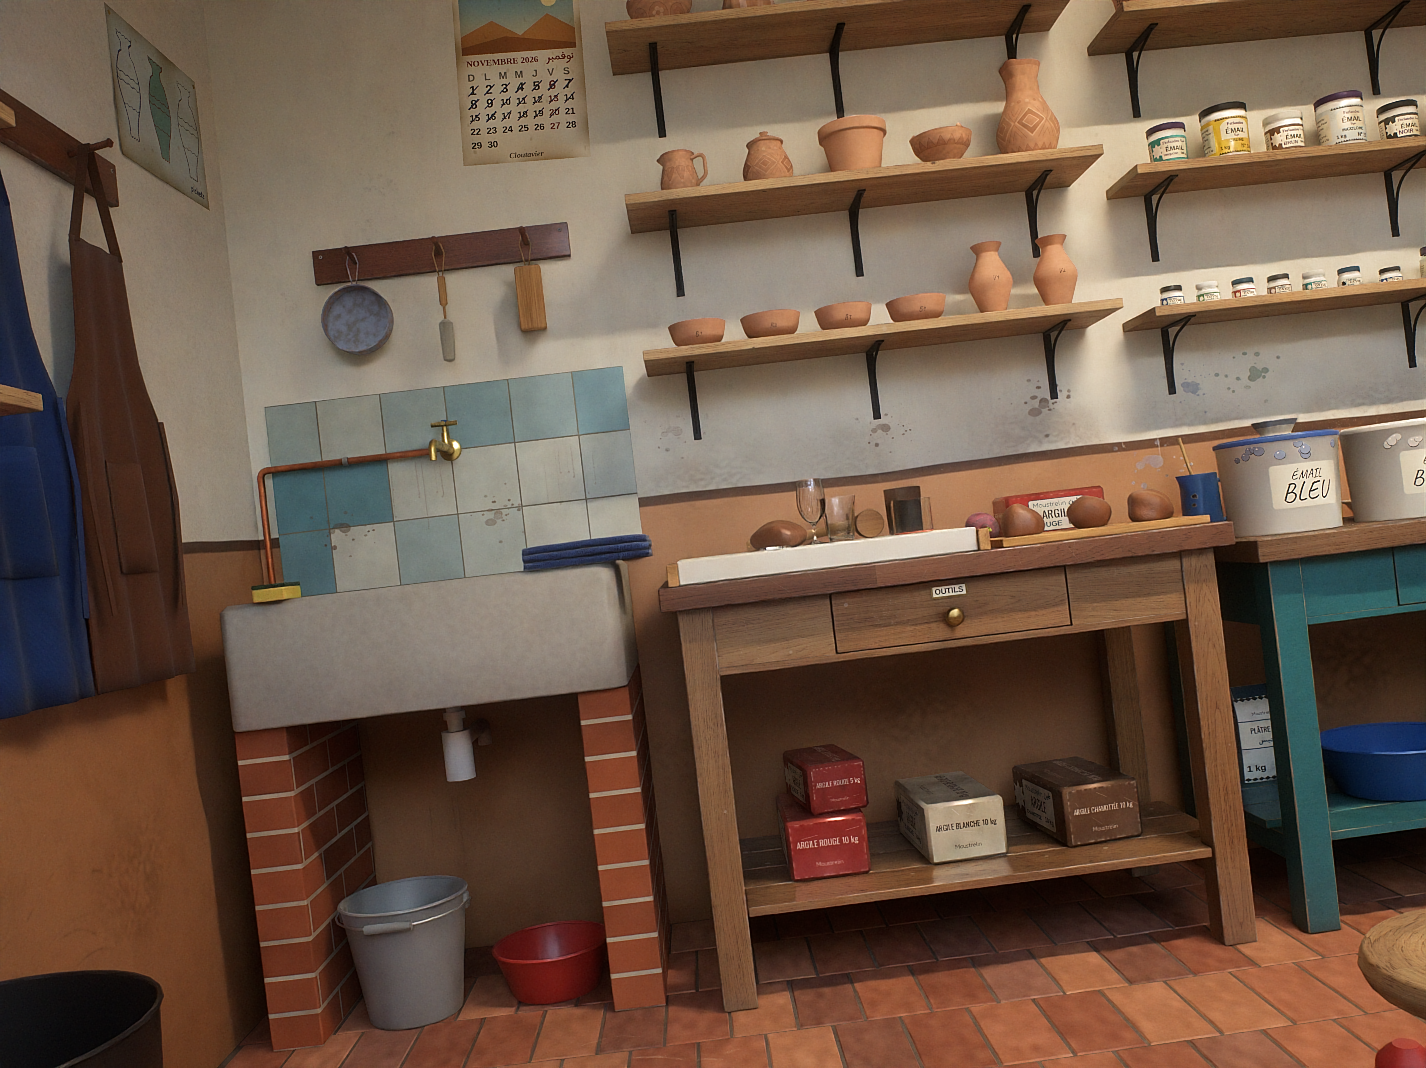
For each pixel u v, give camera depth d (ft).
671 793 9.008
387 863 8.951
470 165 9.027
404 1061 6.967
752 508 9.050
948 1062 6.126
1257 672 9.126
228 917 7.590
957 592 7.218
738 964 7.140
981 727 9.070
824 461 9.068
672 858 9.002
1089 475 9.114
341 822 8.188
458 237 8.965
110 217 6.659
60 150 6.414
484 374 9.015
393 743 8.963
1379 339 9.182
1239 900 7.217
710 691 7.157
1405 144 8.540
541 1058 6.776
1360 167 8.985
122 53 7.456
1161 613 7.248
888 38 8.955
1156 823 7.939
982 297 8.596
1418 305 9.194
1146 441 9.128
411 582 8.943
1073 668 9.092
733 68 9.090
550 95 9.048
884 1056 6.289
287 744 7.329
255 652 7.242
